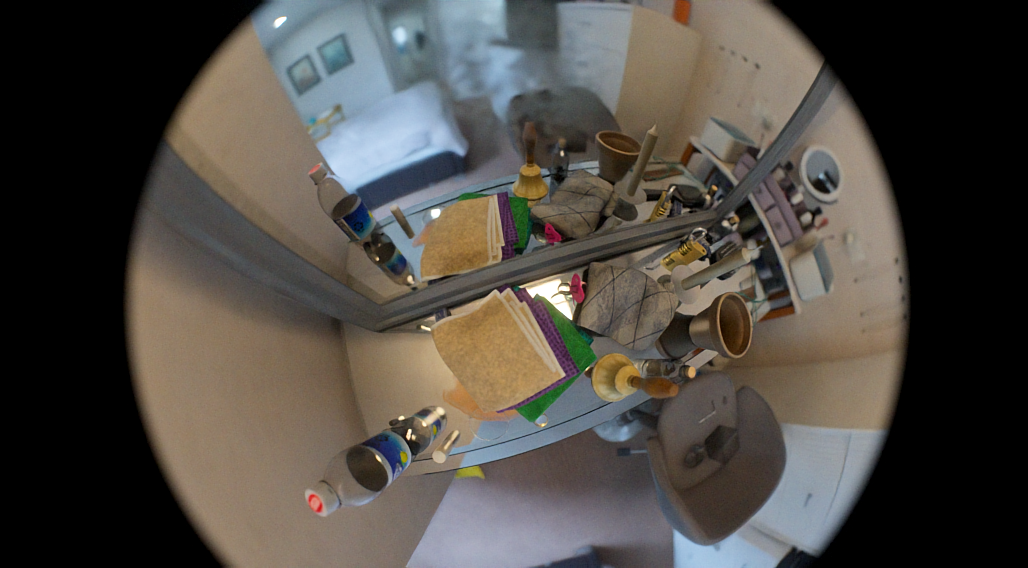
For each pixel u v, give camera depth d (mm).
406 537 279
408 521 319
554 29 63
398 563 206
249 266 109
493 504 959
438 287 315
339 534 155
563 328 338
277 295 239
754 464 335
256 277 121
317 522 136
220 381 99
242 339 153
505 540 893
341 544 143
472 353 315
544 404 307
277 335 224
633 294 331
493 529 914
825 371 271
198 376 66
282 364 219
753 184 253
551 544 883
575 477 999
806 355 412
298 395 232
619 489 971
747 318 273
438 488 515
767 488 228
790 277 339
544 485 990
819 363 328
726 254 369
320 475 198
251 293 182
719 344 265
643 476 984
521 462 1023
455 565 820
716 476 415
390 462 218
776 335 588
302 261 156
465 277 317
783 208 304
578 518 931
